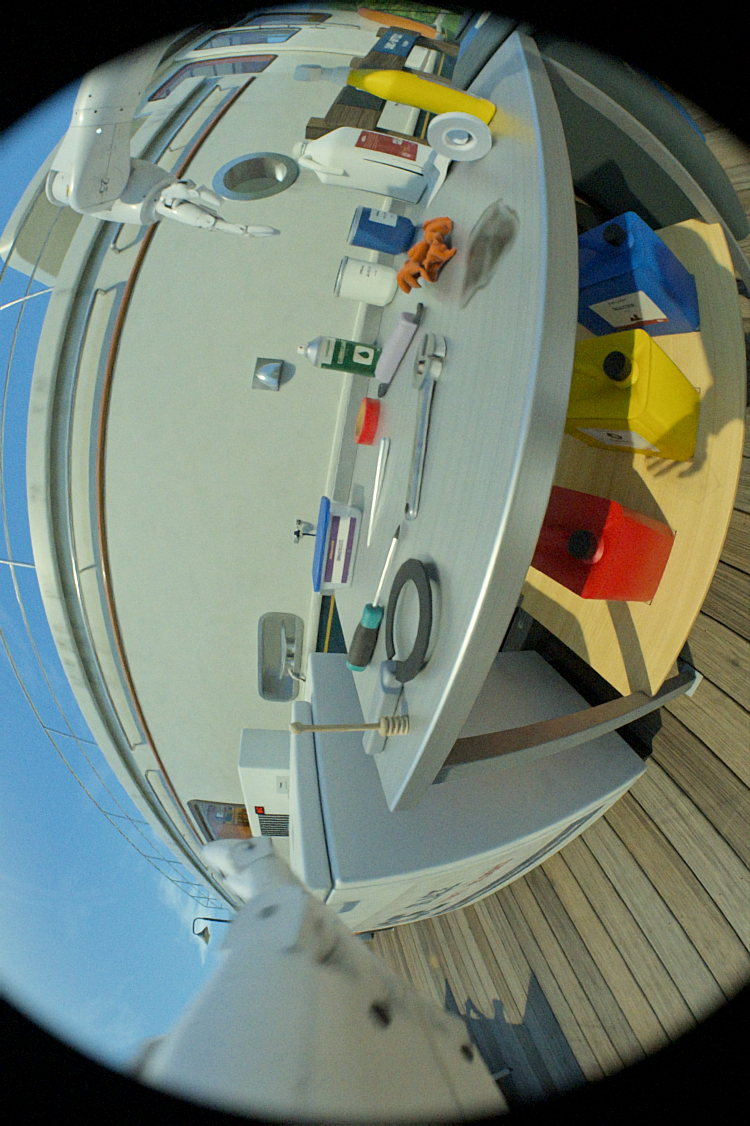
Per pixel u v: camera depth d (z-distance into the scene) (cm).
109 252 53.5
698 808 34.8
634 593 43.4
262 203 61.6
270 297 80.4
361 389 63.2
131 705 126.6
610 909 39.9
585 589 43.1
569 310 13.2
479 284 19.2
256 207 62.0
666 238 22.7
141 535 101.0
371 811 42.3
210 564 111.2
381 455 42.7
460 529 22.5
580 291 37.9
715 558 33.2
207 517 104.8
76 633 107.1
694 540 37.8
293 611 125.1
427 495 28.9
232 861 5.9
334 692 69.9
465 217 19.8
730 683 39.3
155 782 151.8
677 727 51.3
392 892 37.1
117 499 94.0
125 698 124.4
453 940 99.1
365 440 53.5
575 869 62.5
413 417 34.0
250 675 132.5
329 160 25.0
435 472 27.4
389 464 42.1
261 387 92.4
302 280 79.9
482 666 21.6
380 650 38.4
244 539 110.7
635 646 49.1
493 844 36.5
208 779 156.5
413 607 29.8
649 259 21.0
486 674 22.1
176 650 120.8
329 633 132.1
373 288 45.2
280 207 64.0
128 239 53.6
